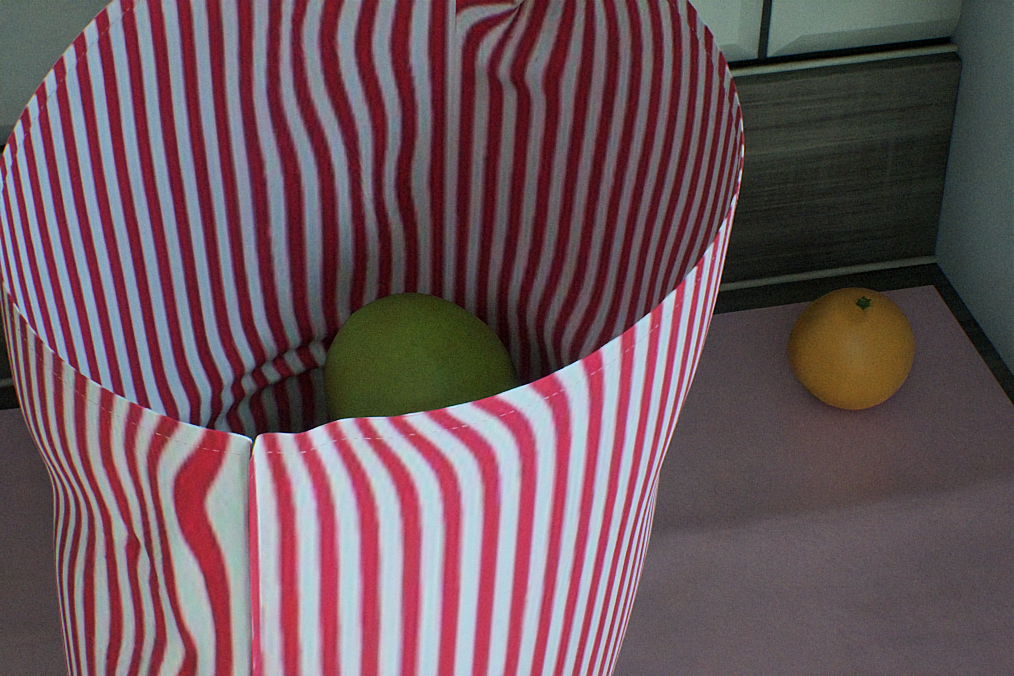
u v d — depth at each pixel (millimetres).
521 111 1005
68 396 766
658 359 797
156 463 749
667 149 944
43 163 891
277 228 1016
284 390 1059
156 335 981
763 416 1248
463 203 1037
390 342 1008
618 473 806
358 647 771
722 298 1316
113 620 807
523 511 775
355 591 760
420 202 1036
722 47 1262
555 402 761
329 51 989
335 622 764
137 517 773
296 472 736
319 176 1011
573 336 1021
